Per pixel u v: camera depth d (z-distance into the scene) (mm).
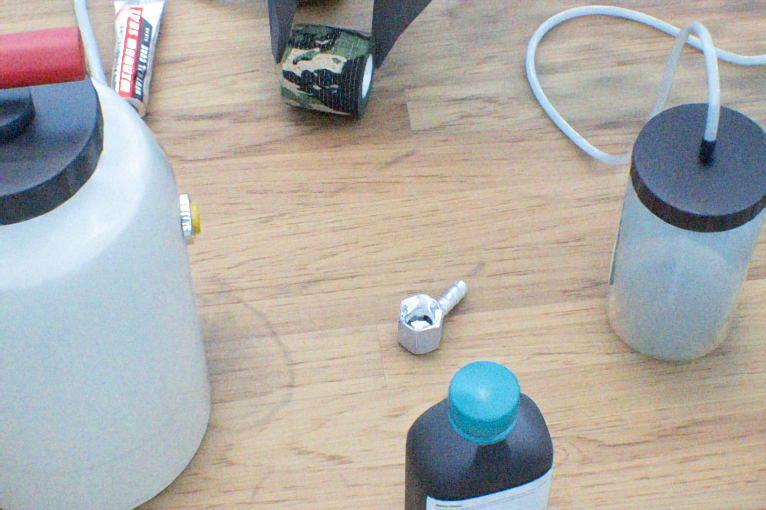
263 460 1010
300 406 1029
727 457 1009
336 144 1136
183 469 999
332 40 1114
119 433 918
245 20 1195
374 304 1068
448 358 1047
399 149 1133
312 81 1112
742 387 1034
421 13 1198
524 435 867
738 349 1049
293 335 1056
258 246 1092
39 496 954
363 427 1021
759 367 1042
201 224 1102
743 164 937
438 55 1177
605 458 1009
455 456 863
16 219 794
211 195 1114
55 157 789
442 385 1036
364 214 1105
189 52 1180
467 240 1094
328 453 1012
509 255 1087
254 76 1168
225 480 1003
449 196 1112
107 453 927
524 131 1141
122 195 823
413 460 885
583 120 1146
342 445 1015
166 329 889
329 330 1058
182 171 1125
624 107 1151
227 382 1038
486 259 1086
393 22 1133
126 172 829
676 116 955
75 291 814
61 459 919
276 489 999
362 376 1040
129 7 1180
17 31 1191
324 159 1129
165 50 1181
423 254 1088
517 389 847
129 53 1151
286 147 1135
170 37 1187
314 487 1000
